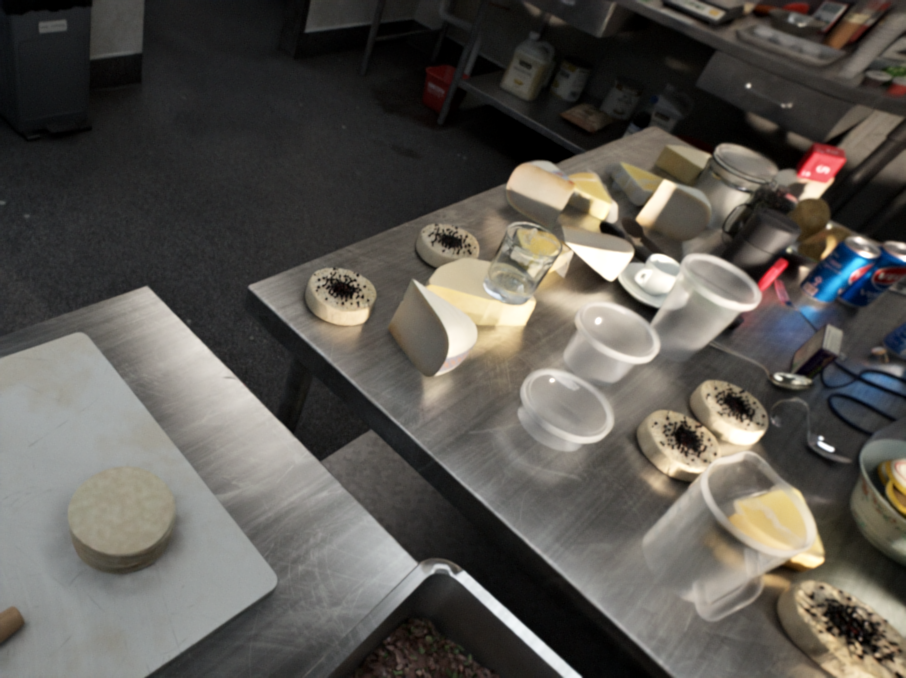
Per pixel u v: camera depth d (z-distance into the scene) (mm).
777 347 1144
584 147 3089
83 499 595
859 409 1062
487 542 1490
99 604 569
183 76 3404
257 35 3985
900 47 2444
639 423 939
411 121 3547
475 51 3727
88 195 2530
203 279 2314
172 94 3242
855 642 717
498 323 1033
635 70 3446
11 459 651
